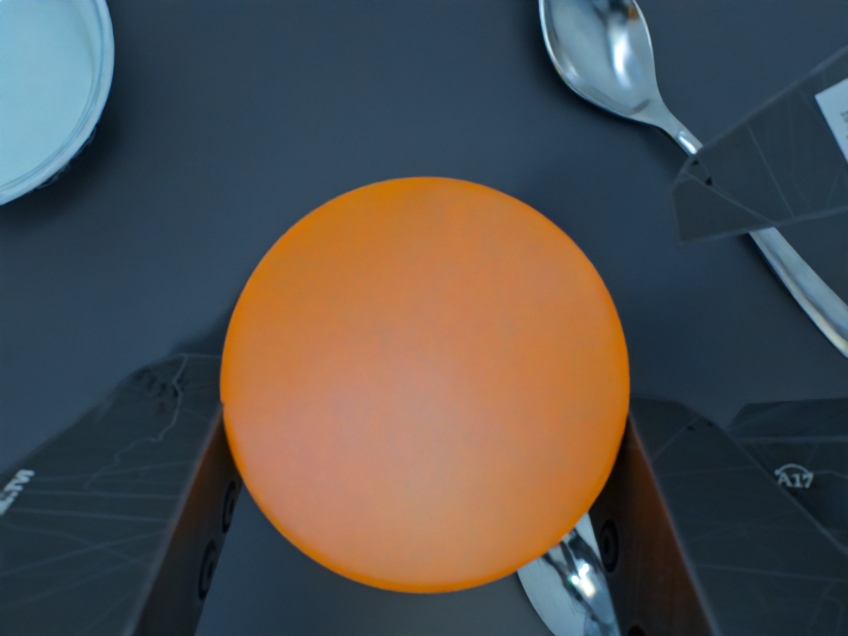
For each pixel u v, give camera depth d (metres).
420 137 0.231
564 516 0.099
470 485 0.097
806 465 0.104
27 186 0.160
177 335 0.213
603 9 0.235
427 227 0.100
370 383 0.096
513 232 0.102
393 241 0.099
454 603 0.219
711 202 0.106
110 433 0.086
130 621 0.065
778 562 0.081
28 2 0.192
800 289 0.244
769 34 0.256
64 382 0.207
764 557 0.081
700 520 0.085
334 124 0.227
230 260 0.218
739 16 0.254
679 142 0.235
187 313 0.214
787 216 0.100
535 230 0.102
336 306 0.097
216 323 0.215
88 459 0.082
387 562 0.095
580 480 0.100
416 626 0.217
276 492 0.093
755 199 0.102
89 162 0.214
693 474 0.092
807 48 0.258
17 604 0.065
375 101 0.230
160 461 0.083
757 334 0.244
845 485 0.101
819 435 0.103
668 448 0.096
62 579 0.068
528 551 0.098
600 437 0.101
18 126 0.201
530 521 0.098
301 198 0.223
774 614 0.074
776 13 0.257
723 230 0.106
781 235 0.243
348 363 0.096
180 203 0.217
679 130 0.235
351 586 0.215
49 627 0.064
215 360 0.101
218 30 0.224
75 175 0.213
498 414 0.099
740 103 0.251
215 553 0.096
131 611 0.066
